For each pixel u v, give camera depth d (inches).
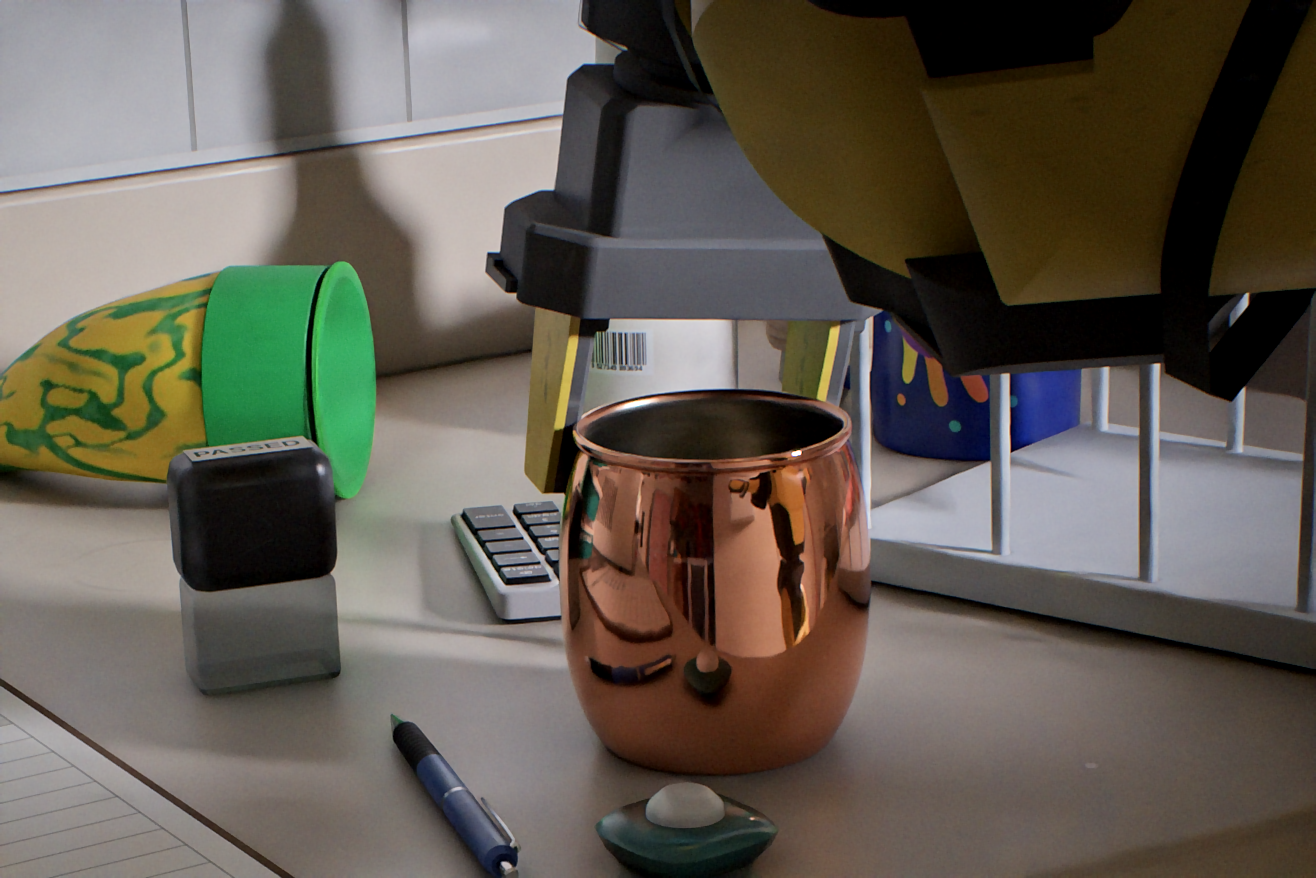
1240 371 30.29
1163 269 28.09
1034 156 27.97
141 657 46.82
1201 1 26.98
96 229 57.02
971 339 30.52
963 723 42.97
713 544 40.18
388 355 60.10
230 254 58.20
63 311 57.23
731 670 40.70
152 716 44.62
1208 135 27.07
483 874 39.21
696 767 41.60
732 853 38.44
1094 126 27.60
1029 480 50.07
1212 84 26.98
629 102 39.88
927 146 30.11
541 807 41.03
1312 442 43.08
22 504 53.93
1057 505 48.84
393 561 50.28
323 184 58.53
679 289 40.81
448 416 57.55
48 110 56.48
